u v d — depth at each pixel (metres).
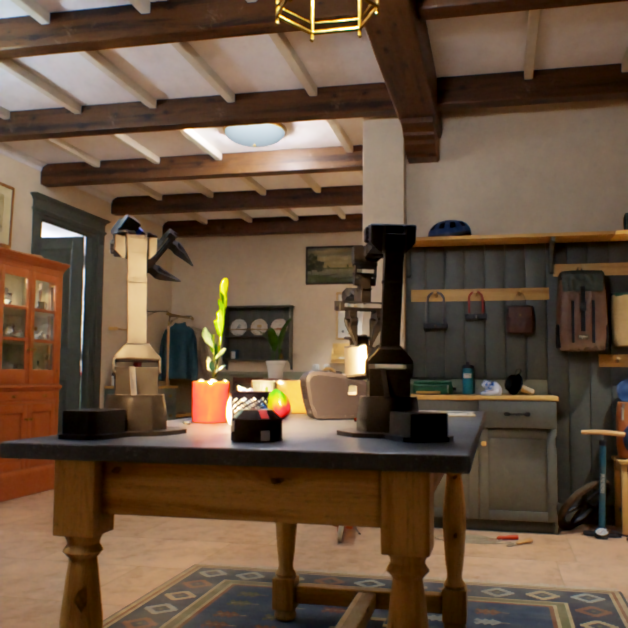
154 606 3.013
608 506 4.794
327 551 4.012
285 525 2.859
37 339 6.010
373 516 1.352
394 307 1.623
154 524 4.710
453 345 5.080
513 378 4.821
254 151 6.510
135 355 1.651
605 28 4.187
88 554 1.450
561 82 4.715
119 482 1.462
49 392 6.148
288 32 4.262
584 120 5.023
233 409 1.799
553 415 4.490
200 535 4.394
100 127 5.394
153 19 3.914
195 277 9.668
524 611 2.982
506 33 4.256
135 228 1.970
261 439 1.435
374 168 5.185
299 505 1.382
